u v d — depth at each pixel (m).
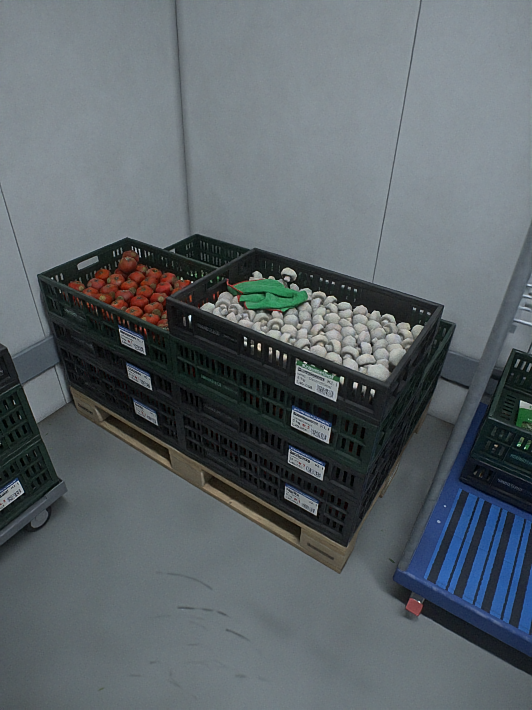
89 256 1.614
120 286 1.608
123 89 1.581
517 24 1.123
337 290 1.315
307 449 1.128
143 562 1.346
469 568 1.160
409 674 1.120
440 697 1.078
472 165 1.354
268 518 1.459
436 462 1.695
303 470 1.178
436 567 1.161
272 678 1.108
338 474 1.145
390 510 1.521
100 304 1.338
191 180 1.999
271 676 1.112
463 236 1.474
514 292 0.668
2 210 1.379
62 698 1.051
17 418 1.170
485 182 1.357
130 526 1.442
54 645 1.147
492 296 1.516
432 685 1.100
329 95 1.488
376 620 1.230
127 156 1.703
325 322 1.219
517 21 1.120
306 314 1.223
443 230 1.501
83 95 1.463
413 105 1.363
